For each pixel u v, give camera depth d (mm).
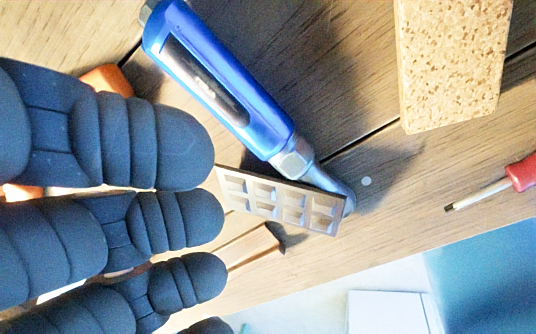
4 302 55
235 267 373
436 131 243
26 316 70
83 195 72
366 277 1613
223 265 107
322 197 260
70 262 64
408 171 270
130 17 215
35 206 61
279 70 227
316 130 256
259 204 295
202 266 99
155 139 53
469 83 193
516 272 586
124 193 73
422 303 1587
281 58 222
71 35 228
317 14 201
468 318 609
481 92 196
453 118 209
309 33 209
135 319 90
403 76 197
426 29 177
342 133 255
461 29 175
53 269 60
